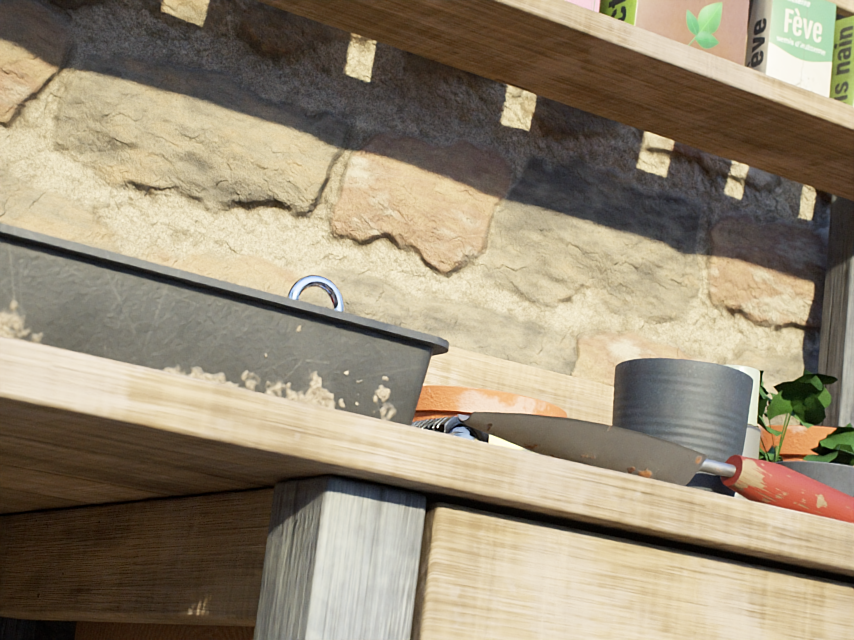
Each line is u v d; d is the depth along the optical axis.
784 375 1.946
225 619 1.053
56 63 1.575
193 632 1.199
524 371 1.726
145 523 1.168
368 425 0.938
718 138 1.796
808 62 1.798
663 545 1.091
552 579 1.014
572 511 0.999
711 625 1.067
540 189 1.819
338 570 0.953
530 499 0.984
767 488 1.139
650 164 1.900
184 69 1.632
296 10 1.606
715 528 1.047
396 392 0.998
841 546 1.094
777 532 1.070
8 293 0.884
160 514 1.151
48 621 1.508
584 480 1.004
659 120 1.767
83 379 0.863
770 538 1.067
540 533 1.013
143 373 0.878
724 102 1.699
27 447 1.005
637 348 1.852
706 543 1.057
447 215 1.751
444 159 1.761
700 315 1.912
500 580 0.996
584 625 1.021
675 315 1.896
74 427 0.910
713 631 1.067
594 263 1.840
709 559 1.072
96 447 0.971
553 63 1.655
